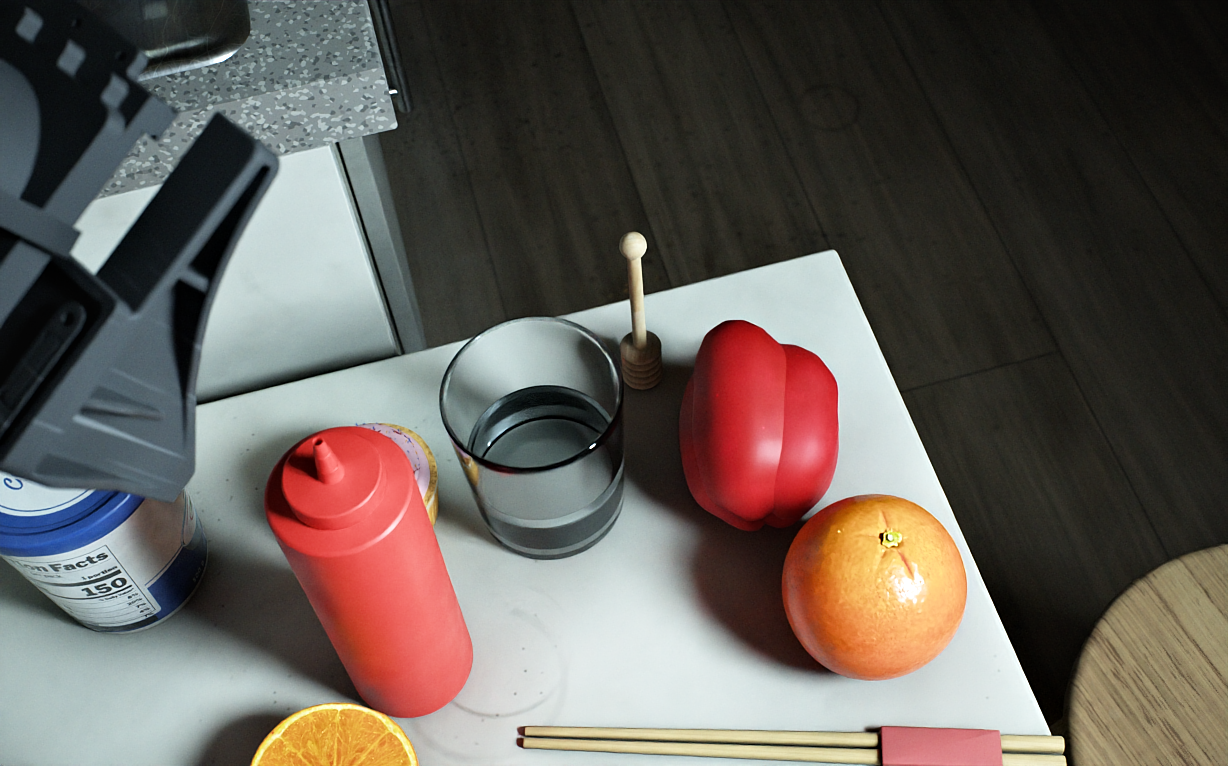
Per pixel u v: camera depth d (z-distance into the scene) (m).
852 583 0.607
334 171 0.693
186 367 0.402
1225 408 1.581
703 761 0.644
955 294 1.684
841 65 1.892
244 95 0.645
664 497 0.717
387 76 1.931
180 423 0.418
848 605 0.608
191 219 0.361
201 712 0.671
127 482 0.412
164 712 0.672
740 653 0.671
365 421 0.752
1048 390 1.606
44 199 0.349
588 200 1.794
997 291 1.683
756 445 0.655
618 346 0.768
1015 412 1.594
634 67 1.913
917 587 0.607
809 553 0.623
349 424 0.751
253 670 0.680
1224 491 1.526
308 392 0.764
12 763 0.663
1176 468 1.545
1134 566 1.487
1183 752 0.929
